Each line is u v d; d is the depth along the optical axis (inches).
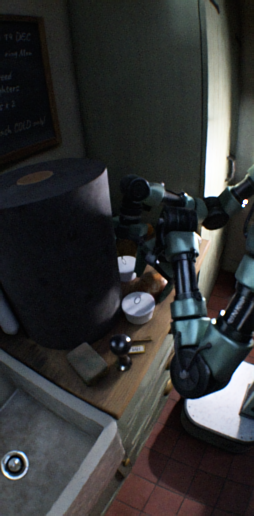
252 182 27.30
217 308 73.63
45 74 26.88
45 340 24.16
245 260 14.14
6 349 25.25
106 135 36.51
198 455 42.60
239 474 37.95
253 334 14.97
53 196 15.64
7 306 24.54
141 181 25.91
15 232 16.30
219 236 61.58
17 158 28.09
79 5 24.01
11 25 19.58
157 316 27.45
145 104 30.72
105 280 22.70
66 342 24.02
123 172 39.27
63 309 21.27
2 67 21.60
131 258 33.19
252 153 60.27
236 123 53.08
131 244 39.22
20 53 22.61
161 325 26.42
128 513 34.74
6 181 20.50
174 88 27.58
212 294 78.43
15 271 18.59
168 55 25.03
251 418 38.17
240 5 36.54
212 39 23.44
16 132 26.95
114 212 40.84
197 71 24.88
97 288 22.13
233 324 14.72
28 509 18.74
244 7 36.48
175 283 19.71
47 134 31.35
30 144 29.45
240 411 39.61
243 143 59.92
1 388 28.20
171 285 25.19
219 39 26.36
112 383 21.60
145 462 42.72
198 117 28.61
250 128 56.51
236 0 34.04
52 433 26.08
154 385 33.09
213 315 71.67
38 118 29.06
